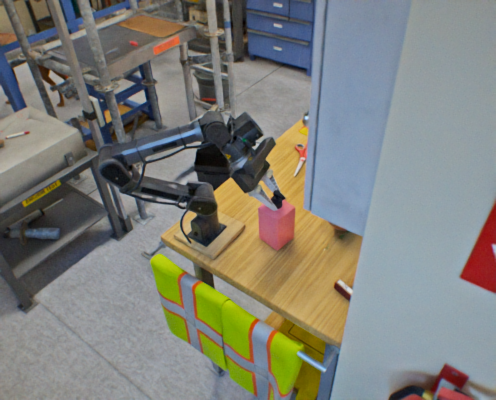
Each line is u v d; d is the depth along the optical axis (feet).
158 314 7.095
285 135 5.573
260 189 3.731
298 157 5.200
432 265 2.235
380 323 2.783
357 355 3.170
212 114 3.480
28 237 7.382
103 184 7.590
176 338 6.748
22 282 7.742
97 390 6.185
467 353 2.441
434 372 2.722
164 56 14.979
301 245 4.133
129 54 7.512
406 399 2.699
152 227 8.637
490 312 2.172
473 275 2.094
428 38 1.619
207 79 11.283
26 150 6.498
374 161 2.293
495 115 1.625
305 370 5.482
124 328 6.928
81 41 8.086
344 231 4.243
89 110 6.746
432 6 1.549
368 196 2.457
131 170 3.675
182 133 3.434
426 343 2.613
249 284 3.817
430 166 1.918
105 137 10.501
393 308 2.620
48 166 6.674
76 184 9.807
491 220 1.869
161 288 4.302
